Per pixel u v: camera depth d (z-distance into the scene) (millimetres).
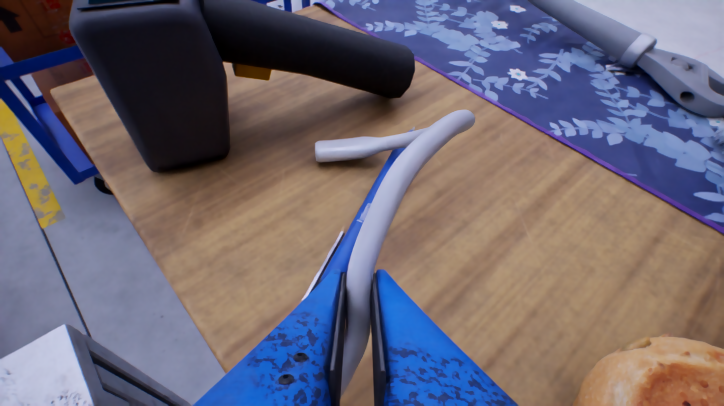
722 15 375
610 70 300
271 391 61
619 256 187
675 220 204
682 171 227
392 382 67
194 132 196
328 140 220
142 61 162
